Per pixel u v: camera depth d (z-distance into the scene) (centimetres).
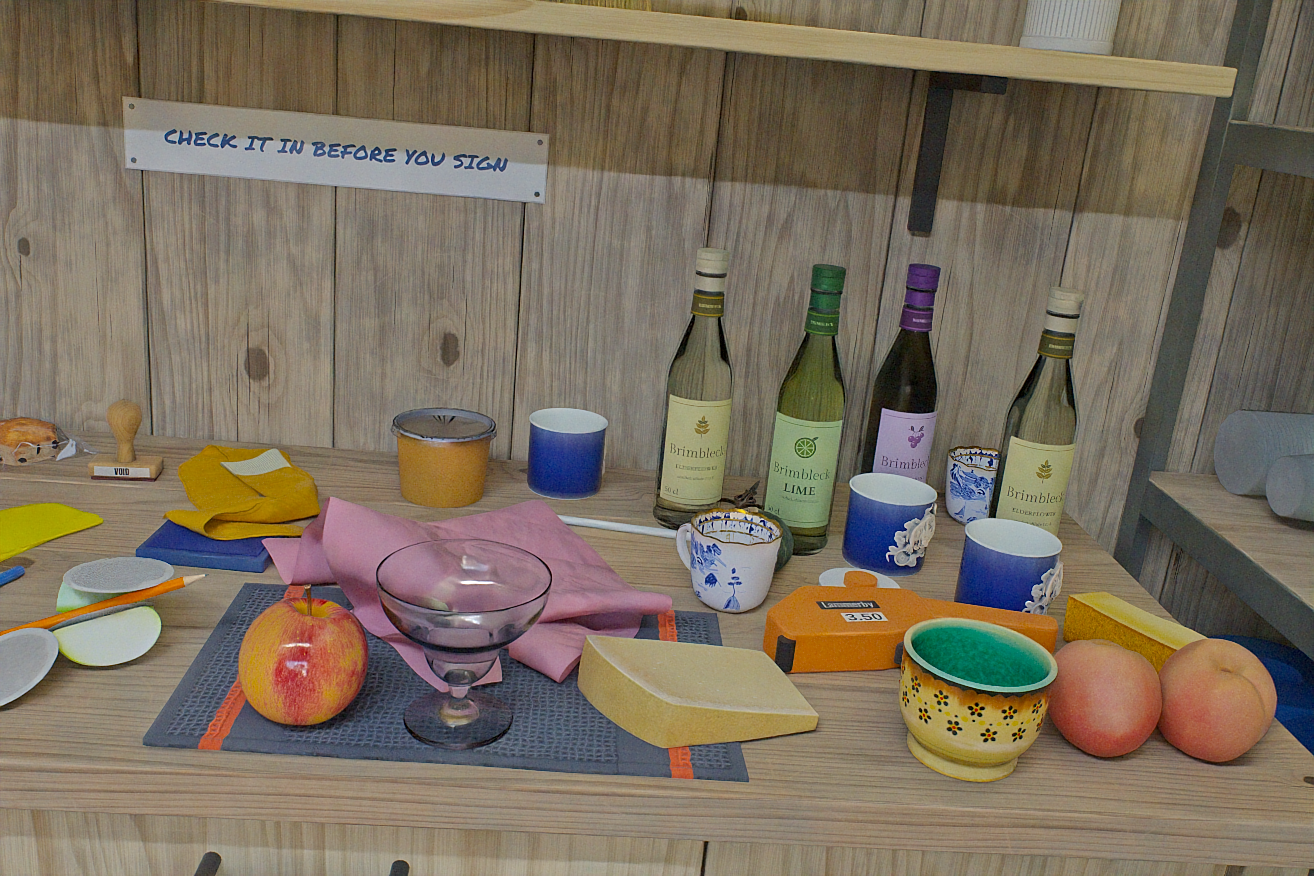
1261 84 123.3
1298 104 124.1
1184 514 122.4
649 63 119.7
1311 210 127.6
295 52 117.8
